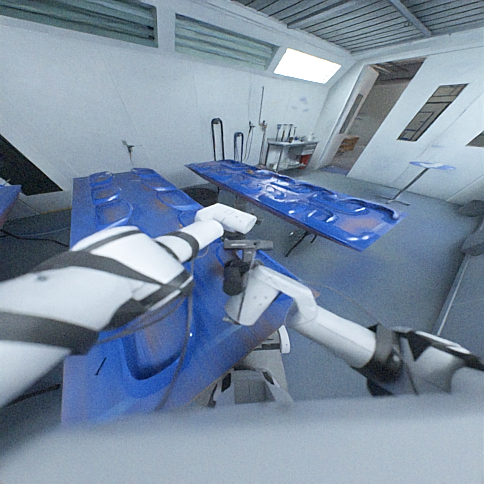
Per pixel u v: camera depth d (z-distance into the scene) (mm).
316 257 1650
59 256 143
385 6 1550
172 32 1612
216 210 382
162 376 377
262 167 3516
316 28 1947
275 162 3930
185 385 388
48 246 1694
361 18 1733
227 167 1963
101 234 164
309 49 2311
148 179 1578
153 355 435
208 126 2587
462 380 164
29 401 786
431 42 2111
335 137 3921
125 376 382
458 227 2187
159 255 193
